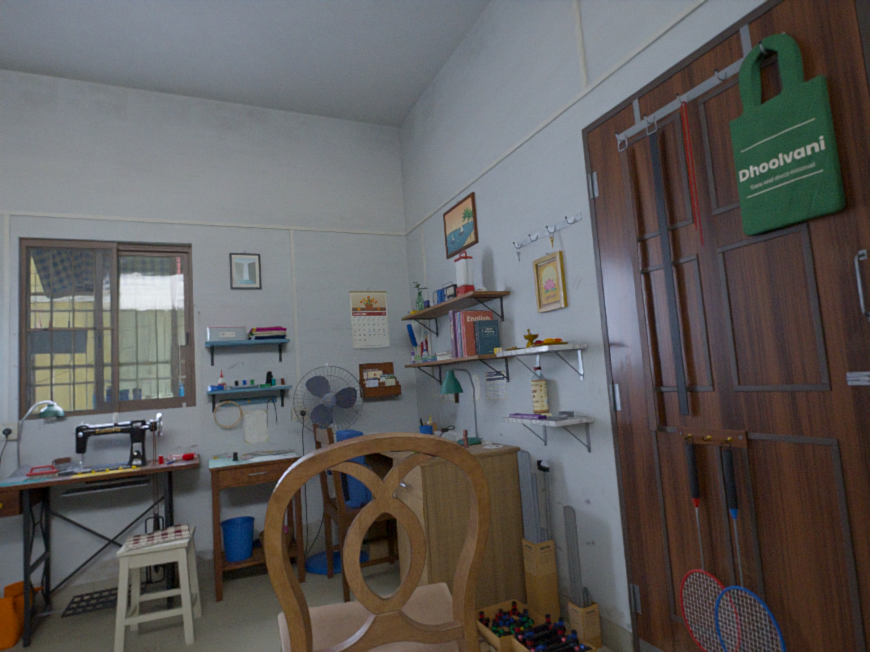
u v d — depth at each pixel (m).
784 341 1.386
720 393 1.563
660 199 1.720
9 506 2.379
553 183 2.273
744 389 1.488
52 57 2.888
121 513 2.958
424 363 3.100
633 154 1.851
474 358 2.525
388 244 3.856
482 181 2.842
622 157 1.870
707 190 1.584
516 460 2.530
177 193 3.278
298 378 3.455
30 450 2.814
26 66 2.947
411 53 3.099
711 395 1.592
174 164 3.290
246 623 2.468
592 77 2.030
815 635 1.331
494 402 2.789
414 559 1.145
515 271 2.568
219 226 3.364
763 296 1.434
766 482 1.441
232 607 2.662
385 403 3.705
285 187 3.576
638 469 1.871
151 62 3.000
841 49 1.241
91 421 2.948
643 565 1.860
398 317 3.823
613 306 1.963
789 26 1.349
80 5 2.523
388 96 3.553
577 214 2.130
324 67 3.173
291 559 3.262
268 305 3.438
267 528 1.055
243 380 3.183
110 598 2.883
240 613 2.584
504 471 2.495
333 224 3.693
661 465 1.775
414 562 1.145
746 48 1.454
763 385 1.437
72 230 3.014
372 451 1.087
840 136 1.249
